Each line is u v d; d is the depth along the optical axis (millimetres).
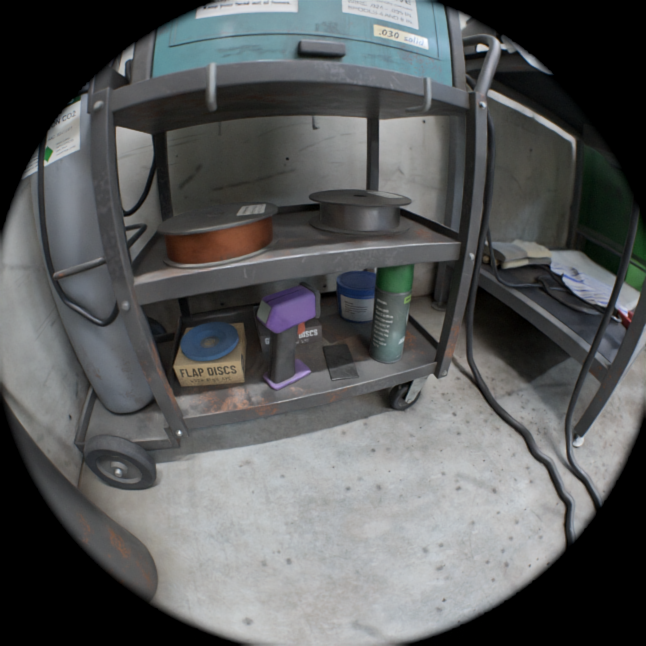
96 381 433
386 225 511
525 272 787
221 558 342
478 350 804
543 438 508
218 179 679
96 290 370
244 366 556
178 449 529
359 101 373
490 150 445
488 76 285
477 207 383
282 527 406
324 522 417
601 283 742
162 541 345
